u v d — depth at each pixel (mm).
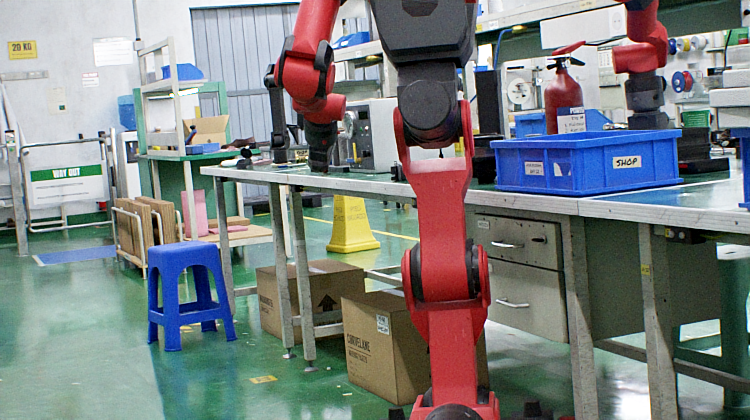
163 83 8043
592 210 2312
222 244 5723
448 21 2492
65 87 12310
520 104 13904
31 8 12143
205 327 5619
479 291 2640
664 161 2473
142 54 8712
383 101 3840
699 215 1986
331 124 2909
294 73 2596
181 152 7789
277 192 4768
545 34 3633
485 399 2651
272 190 4760
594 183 2415
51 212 12335
